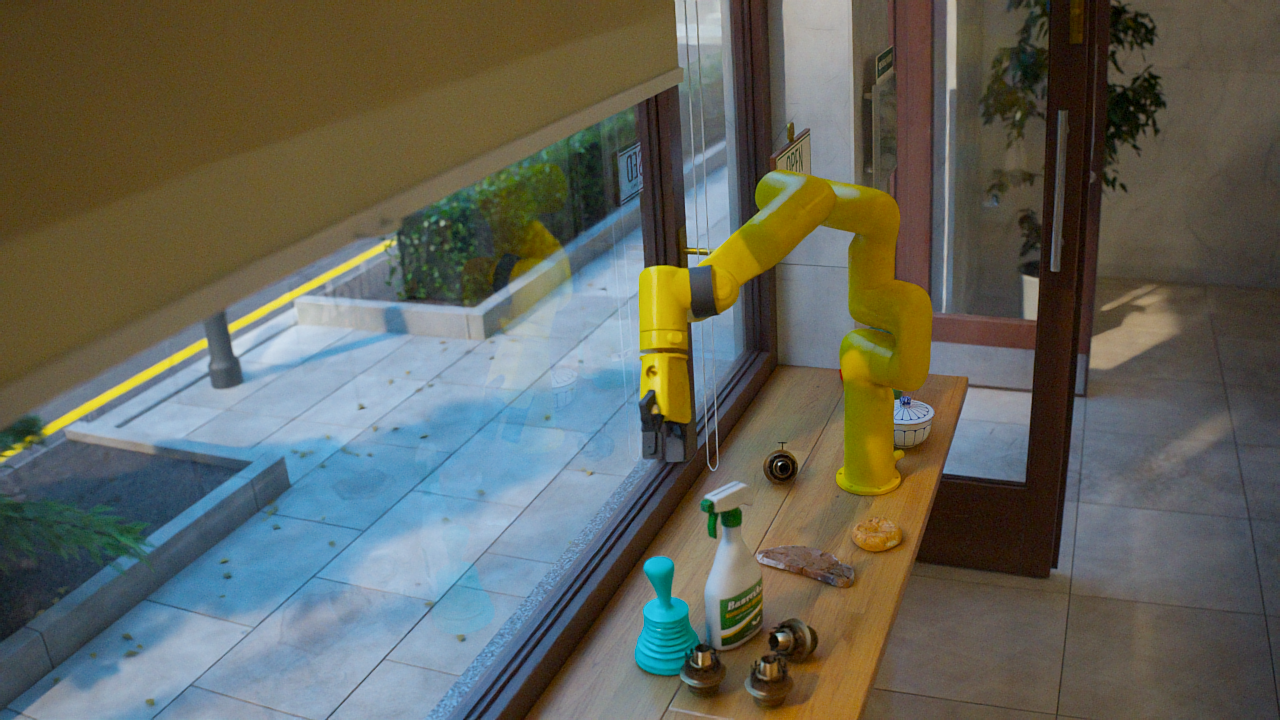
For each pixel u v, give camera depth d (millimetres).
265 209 1011
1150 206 5593
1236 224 5462
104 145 828
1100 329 5126
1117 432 4165
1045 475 3196
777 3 2522
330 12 1070
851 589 1911
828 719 1606
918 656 3031
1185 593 3180
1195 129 5378
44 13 760
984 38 5196
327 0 1064
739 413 2563
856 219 1984
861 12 2565
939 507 3360
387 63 1167
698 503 2220
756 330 2765
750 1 2482
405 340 5541
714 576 1743
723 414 2461
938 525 3382
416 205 1228
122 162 847
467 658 3152
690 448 2270
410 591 3485
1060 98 2819
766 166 2614
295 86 1034
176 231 909
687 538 2101
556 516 3874
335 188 1106
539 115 1496
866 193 1978
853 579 1928
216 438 4604
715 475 2322
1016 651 3012
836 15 2485
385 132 1176
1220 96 5277
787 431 2488
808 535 2083
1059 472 3177
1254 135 5280
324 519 3931
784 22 2532
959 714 2795
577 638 1815
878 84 2620
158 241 891
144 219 874
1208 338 4944
